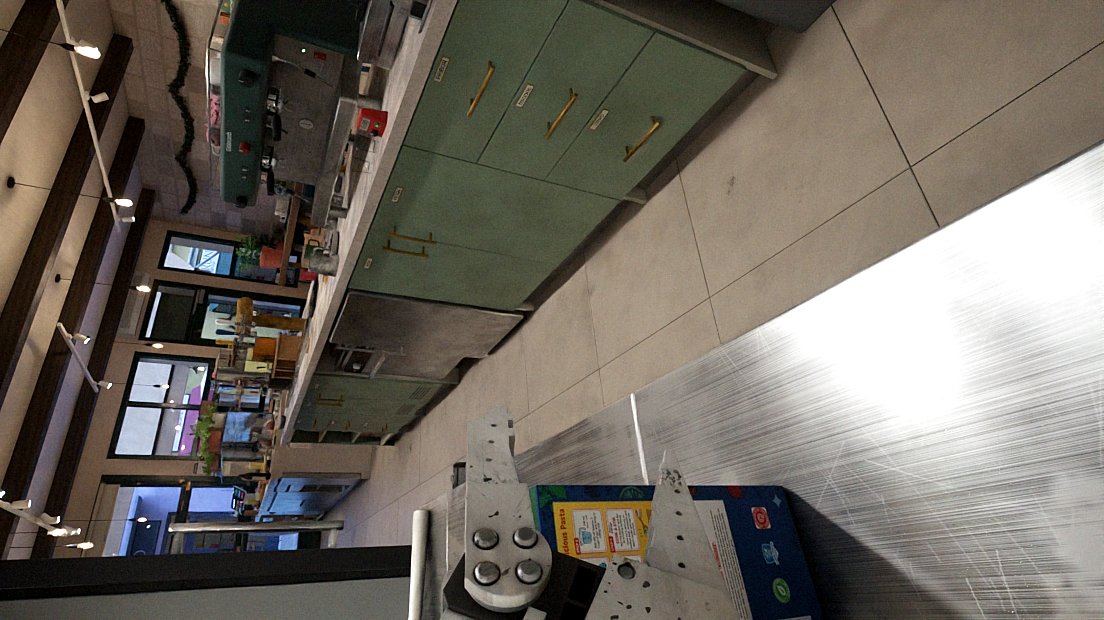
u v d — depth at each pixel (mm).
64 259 5751
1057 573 172
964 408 202
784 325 278
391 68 1714
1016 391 188
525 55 1369
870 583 222
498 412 210
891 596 215
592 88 1476
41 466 6007
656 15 1352
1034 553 178
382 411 3869
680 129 1634
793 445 263
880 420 228
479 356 3057
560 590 137
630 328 1947
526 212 1942
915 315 222
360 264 2164
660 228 1874
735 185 1588
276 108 1829
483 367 3173
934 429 210
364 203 1833
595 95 1498
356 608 1175
